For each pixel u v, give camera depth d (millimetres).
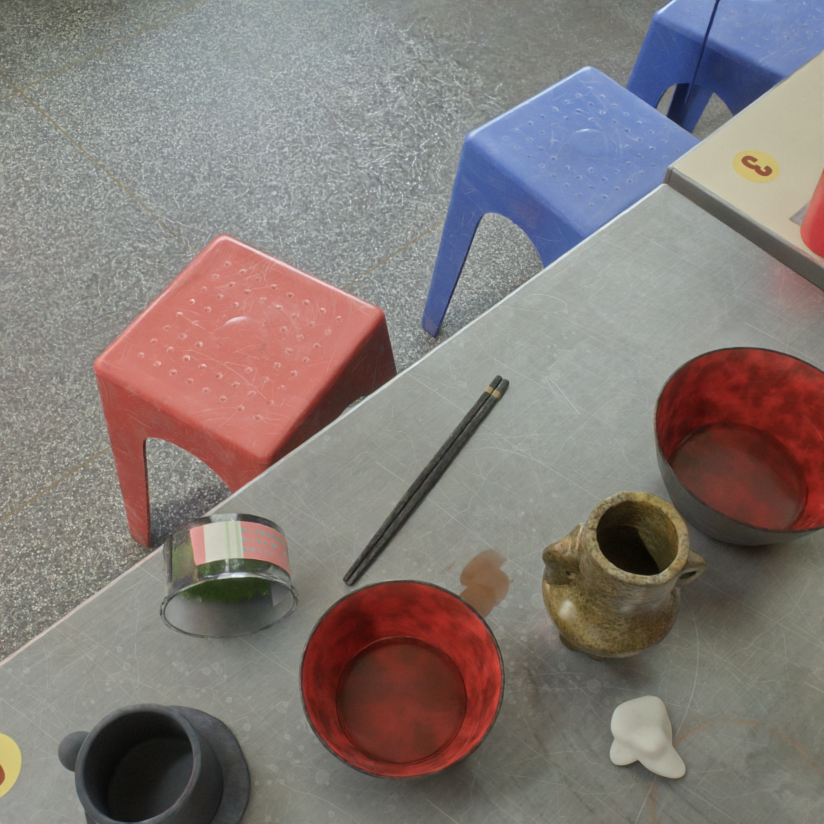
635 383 894
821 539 811
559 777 705
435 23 2339
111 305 1856
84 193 2016
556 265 971
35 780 699
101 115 2146
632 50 2293
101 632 759
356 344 1242
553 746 717
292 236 1958
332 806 693
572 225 1367
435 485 834
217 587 769
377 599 713
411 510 815
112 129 2122
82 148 2089
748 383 825
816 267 981
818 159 1059
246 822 686
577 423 870
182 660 748
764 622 771
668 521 654
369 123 2144
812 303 949
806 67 1143
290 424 1174
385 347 1314
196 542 702
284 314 1268
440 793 698
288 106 2170
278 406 1189
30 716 723
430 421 869
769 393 825
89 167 2058
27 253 1925
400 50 2282
